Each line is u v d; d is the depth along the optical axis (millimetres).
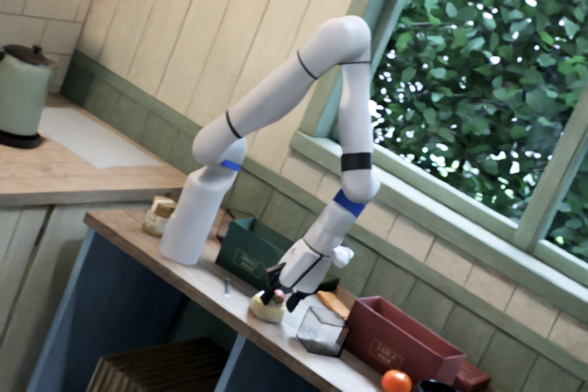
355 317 2939
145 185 3373
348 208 2832
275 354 2837
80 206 3220
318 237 2842
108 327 3402
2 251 3078
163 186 3421
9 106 3226
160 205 3121
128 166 3462
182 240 3035
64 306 3220
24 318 3268
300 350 2853
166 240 3057
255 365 3015
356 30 2736
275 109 2854
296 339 2900
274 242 3166
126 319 3448
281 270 2875
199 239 3045
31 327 3308
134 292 3415
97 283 3271
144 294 3456
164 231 3058
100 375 3201
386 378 2805
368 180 2780
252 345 2957
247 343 2934
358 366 2895
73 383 3406
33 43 3663
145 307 3490
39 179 3119
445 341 2913
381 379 2878
